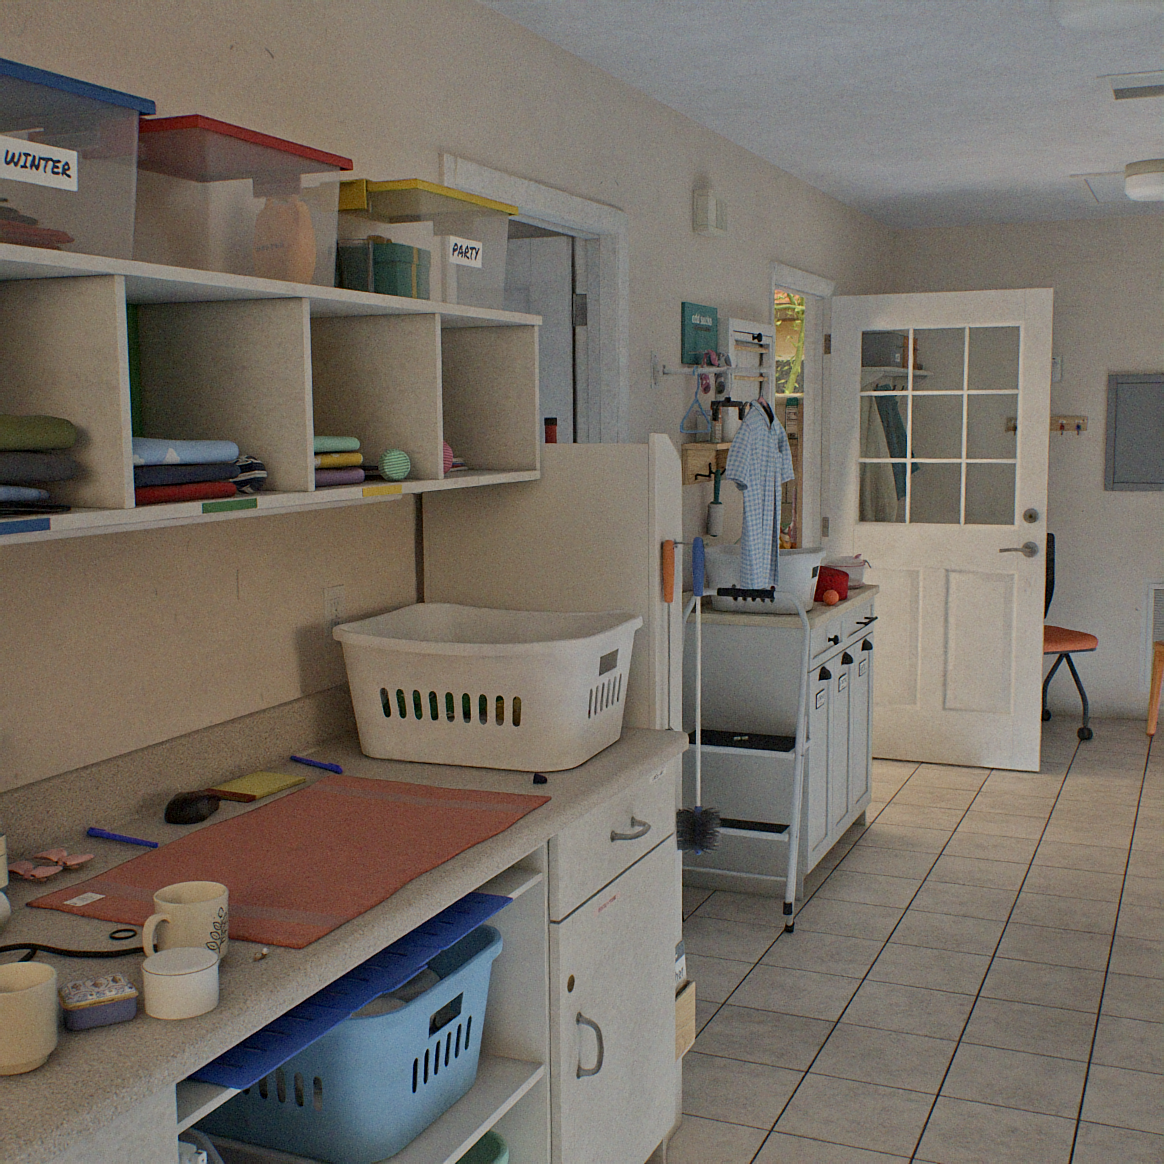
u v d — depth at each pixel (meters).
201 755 2.398
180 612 2.371
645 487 2.837
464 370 2.909
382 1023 1.995
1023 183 5.893
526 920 2.364
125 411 1.781
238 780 2.453
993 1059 3.438
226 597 2.481
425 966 1.924
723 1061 3.439
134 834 2.169
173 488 1.909
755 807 4.580
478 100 3.241
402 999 2.324
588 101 3.799
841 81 4.037
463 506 3.002
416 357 2.500
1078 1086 3.298
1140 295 6.945
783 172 5.504
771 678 4.510
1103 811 5.544
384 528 2.947
